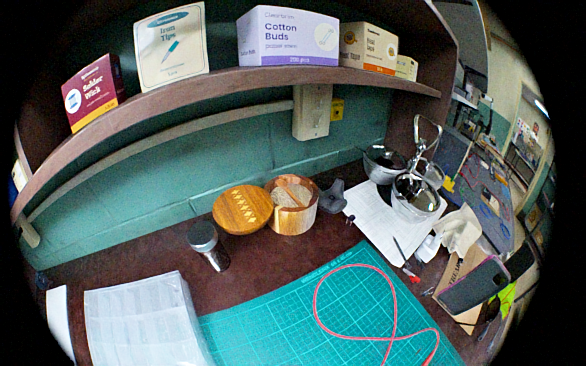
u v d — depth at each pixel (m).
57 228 0.149
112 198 0.238
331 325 0.196
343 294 0.234
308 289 0.246
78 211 0.190
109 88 0.089
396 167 0.355
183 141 0.269
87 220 0.213
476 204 0.339
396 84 0.192
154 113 0.097
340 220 0.353
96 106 0.088
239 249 0.307
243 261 0.289
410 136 0.437
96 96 0.082
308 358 0.158
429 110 0.343
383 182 0.383
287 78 0.131
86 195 0.194
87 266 0.209
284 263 0.286
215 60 0.214
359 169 0.488
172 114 0.232
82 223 0.206
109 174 0.214
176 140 0.261
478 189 0.393
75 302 0.115
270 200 0.290
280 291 0.245
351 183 0.441
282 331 0.194
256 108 0.283
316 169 0.474
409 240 0.295
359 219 0.350
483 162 0.568
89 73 0.063
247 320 0.206
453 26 0.228
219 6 0.154
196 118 0.248
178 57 0.126
